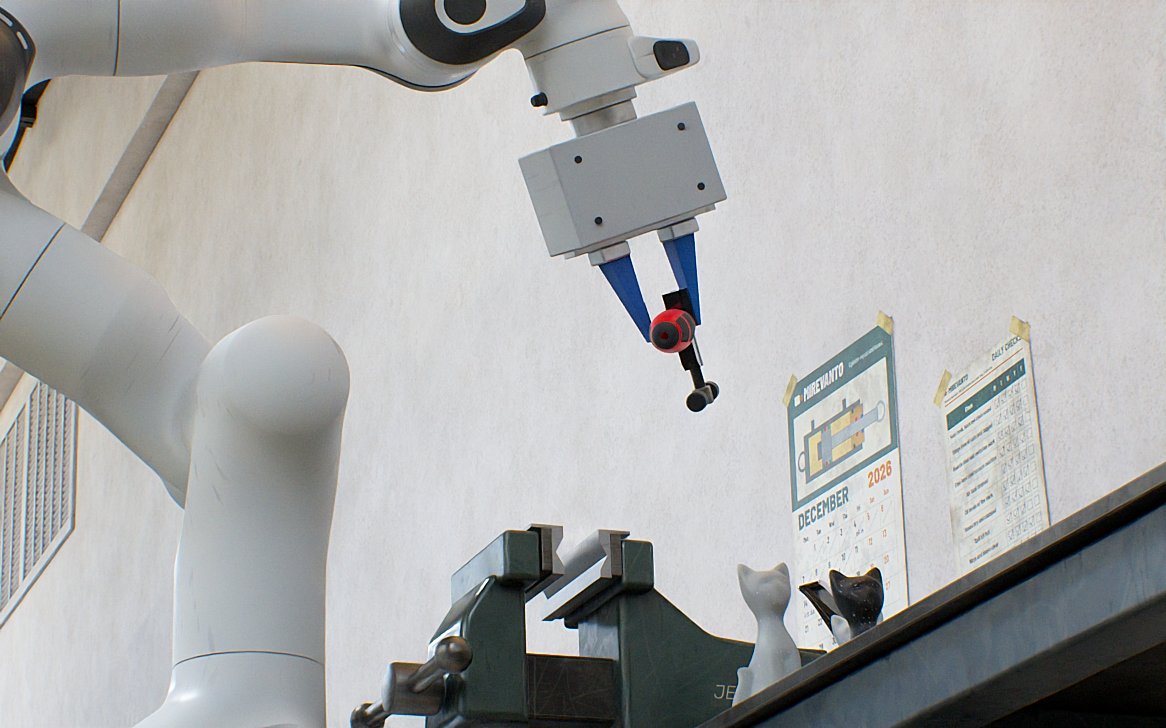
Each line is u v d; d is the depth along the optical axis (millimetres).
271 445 2054
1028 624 1568
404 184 5536
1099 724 1883
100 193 8031
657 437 4203
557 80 2234
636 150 2249
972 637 1625
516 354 4824
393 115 5654
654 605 2115
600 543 2098
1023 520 3173
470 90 5206
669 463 4150
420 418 5289
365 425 5619
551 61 2233
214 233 7000
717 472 3984
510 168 4951
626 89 2251
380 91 5757
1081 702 1867
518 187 4901
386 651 5341
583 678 2093
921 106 3513
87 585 8025
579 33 2225
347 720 5532
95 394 2114
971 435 3304
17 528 9154
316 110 6210
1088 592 1513
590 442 4457
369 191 5759
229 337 2077
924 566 3385
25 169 9264
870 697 1736
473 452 4984
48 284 2087
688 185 2267
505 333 4888
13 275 2083
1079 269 3119
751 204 3967
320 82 6203
